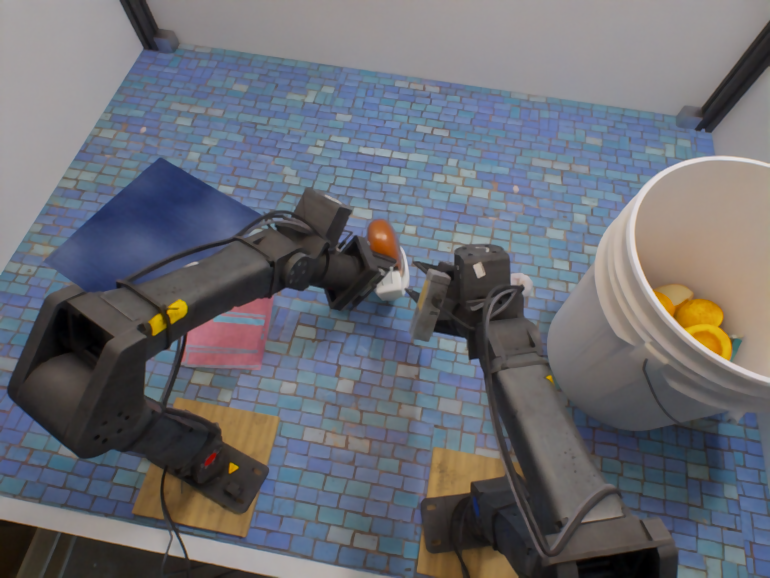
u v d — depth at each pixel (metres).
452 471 0.742
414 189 1.000
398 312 0.872
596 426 0.789
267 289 0.538
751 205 0.638
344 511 0.723
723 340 0.705
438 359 0.834
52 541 1.270
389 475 0.747
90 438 0.379
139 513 0.705
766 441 0.773
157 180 0.991
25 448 0.752
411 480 0.745
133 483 0.733
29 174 0.910
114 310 0.386
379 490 0.737
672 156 1.059
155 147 1.033
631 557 0.342
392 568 0.691
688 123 1.083
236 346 0.826
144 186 0.983
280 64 1.160
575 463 0.373
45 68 0.905
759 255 0.676
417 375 0.820
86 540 1.374
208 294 0.452
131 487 0.730
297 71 1.150
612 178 1.026
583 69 1.051
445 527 0.698
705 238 0.717
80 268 0.895
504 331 0.493
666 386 0.575
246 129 1.063
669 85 1.048
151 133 1.050
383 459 0.758
